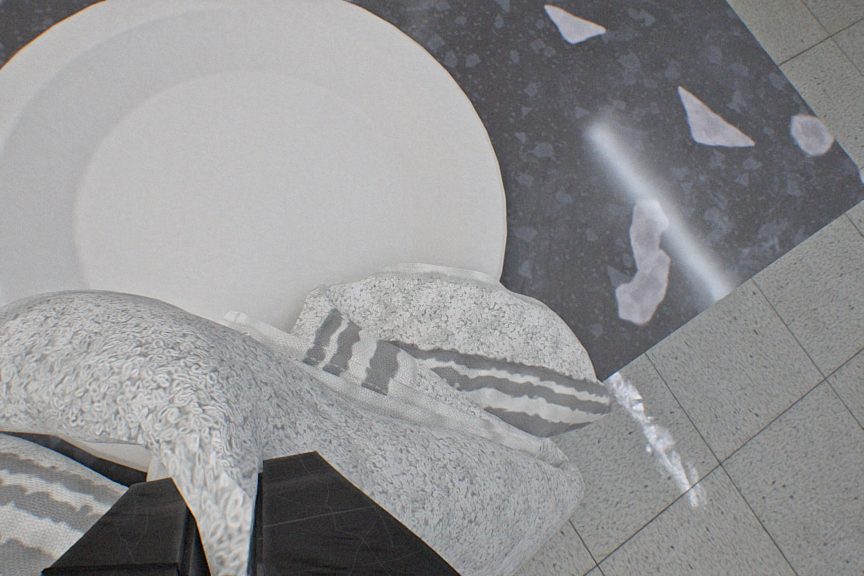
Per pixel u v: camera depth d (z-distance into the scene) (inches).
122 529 2.82
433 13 11.63
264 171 9.97
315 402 4.77
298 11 10.21
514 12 12.00
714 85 12.41
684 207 11.41
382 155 10.45
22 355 3.88
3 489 6.73
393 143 10.50
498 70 11.53
